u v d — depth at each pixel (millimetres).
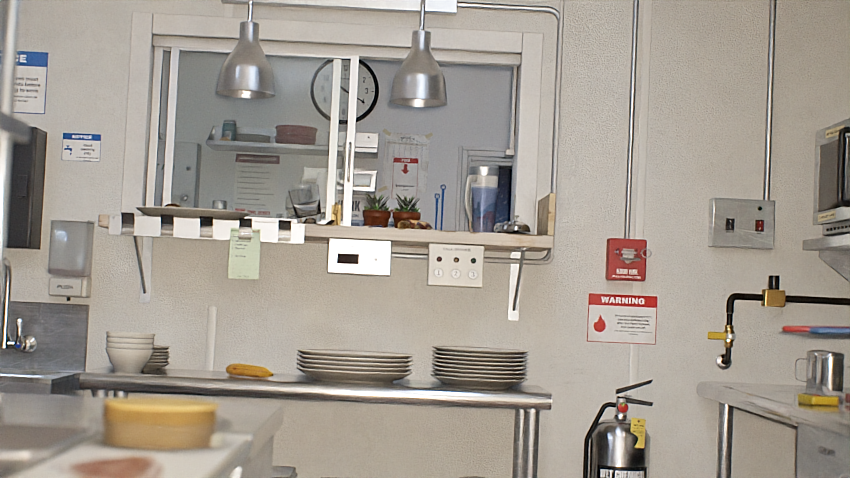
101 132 3838
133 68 3841
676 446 3839
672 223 3869
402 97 3650
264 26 3856
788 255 3874
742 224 3822
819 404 2926
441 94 3673
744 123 3889
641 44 3892
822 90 3899
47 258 3817
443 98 3680
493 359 3505
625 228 3835
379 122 6413
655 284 3860
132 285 3820
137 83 3839
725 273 3866
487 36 3872
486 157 6410
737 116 3889
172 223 3546
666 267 3863
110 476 1417
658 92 3886
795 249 3875
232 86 3633
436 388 3468
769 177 3850
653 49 3892
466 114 6426
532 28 3885
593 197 3867
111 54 3850
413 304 3839
